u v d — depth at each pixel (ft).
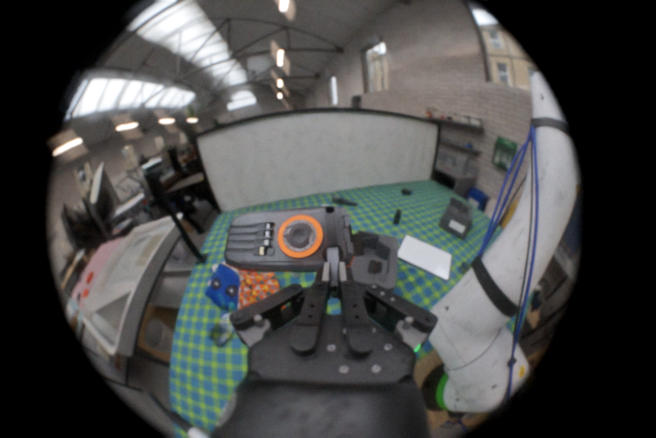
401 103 7.910
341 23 6.162
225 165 2.638
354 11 3.974
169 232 2.760
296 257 0.566
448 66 2.990
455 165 5.569
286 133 2.585
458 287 0.495
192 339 0.910
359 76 11.010
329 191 3.476
